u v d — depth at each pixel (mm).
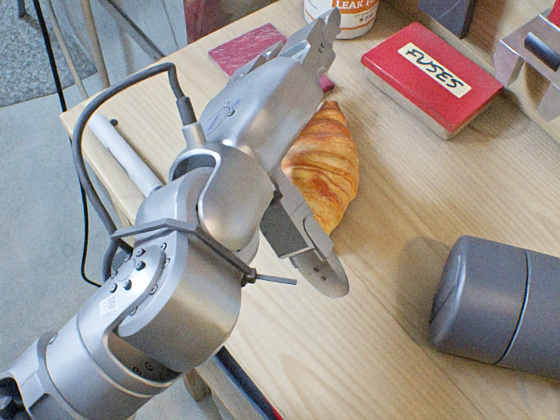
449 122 496
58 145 1541
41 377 288
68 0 1072
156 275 279
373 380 410
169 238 297
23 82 1656
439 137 523
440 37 579
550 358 363
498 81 523
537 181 503
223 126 352
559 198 494
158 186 467
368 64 533
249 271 310
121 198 479
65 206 1446
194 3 670
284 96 358
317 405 400
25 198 1454
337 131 480
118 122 519
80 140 312
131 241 666
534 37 442
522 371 414
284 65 372
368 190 491
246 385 820
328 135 465
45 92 1631
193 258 286
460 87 516
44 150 1532
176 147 507
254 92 360
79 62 1699
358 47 576
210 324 283
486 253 377
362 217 478
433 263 459
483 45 537
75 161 311
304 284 447
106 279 333
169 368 325
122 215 617
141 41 832
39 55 1713
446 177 501
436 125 513
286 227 376
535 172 508
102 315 283
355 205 484
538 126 535
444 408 401
